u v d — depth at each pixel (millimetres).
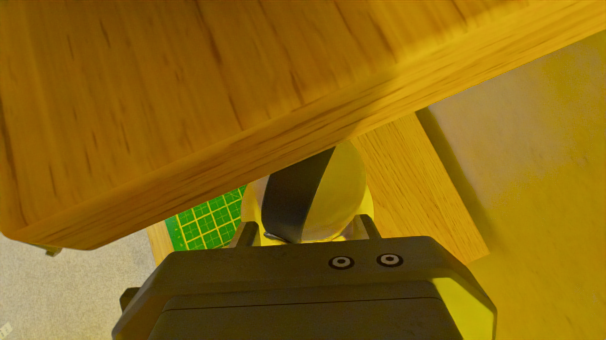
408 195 588
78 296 1526
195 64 72
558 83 308
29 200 70
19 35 80
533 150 383
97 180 69
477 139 500
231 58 71
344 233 208
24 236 71
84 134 72
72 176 70
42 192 70
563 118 320
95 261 1553
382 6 69
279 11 72
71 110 74
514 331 684
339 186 169
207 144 68
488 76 85
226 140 68
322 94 68
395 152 608
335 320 109
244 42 72
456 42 67
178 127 69
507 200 489
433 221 573
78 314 1507
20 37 80
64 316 1513
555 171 362
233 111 68
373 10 69
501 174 475
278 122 69
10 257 1613
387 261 129
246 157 76
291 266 131
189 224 626
